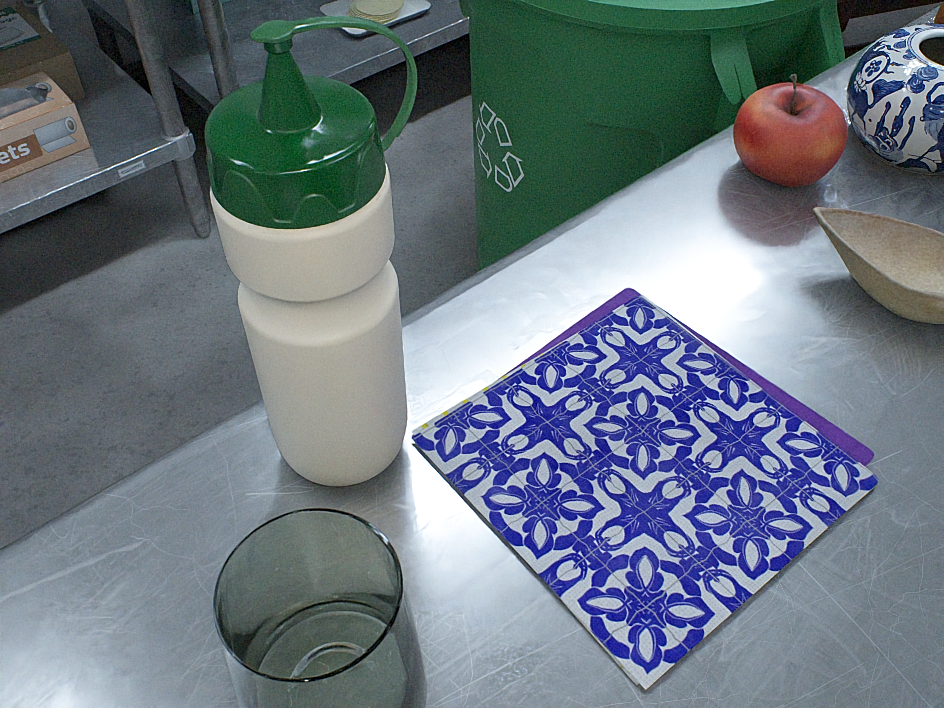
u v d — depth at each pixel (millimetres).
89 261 1849
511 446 451
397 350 388
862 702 370
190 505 432
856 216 531
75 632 390
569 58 1200
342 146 302
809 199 585
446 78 2304
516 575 408
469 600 400
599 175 1341
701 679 377
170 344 1698
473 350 497
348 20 296
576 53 1190
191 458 450
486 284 532
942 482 441
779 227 566
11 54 1717
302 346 351
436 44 1993
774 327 509
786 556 411
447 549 416
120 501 433
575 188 1374
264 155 298
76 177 1629
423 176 2037
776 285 532
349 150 301
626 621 390
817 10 1192
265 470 445
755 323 511
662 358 490
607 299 524
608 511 426
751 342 502
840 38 1223
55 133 1629
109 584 404
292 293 330
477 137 1506
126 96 1801
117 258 1855
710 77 1194
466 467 442
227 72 1696
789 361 493
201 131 2149
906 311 497
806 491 434
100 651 384
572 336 500
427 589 403
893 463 449
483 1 1252
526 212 1468
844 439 457
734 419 462
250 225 313
